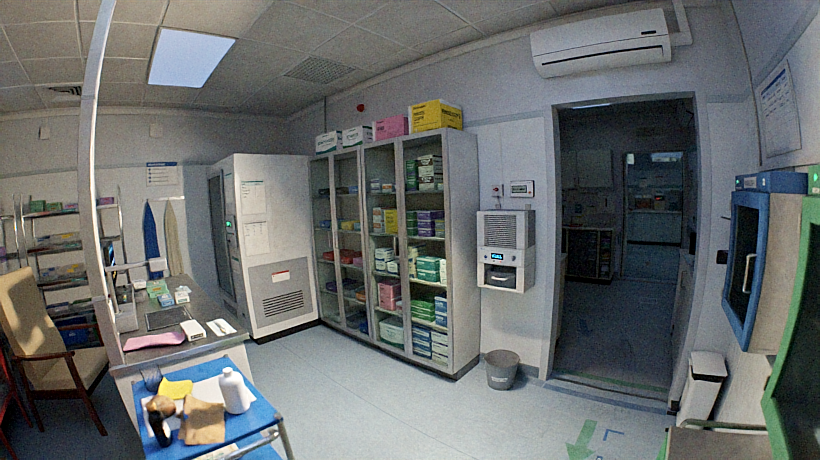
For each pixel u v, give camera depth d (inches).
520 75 82.17
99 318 31.74
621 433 58.18
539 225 84.39
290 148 169.54
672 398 61.48
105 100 88.91
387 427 70.83
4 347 34.25
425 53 99.26
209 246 139.12
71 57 50.66
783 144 28.98
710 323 56.05
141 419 26.02
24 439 28.33
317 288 132.61
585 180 180.06
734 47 43.71
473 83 92.23
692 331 58.89
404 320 99.14
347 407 78.97
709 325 56.21
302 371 97.35
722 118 50.67
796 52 18.91
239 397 31.47
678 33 51.76
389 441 65.63
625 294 151.80
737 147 49.30
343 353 111.13
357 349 114.44
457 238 86.94
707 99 52.08
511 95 84.88
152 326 49.08
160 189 119.34
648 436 54.49
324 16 70.60
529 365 89.63
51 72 51.29
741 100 46.52
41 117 70.05
